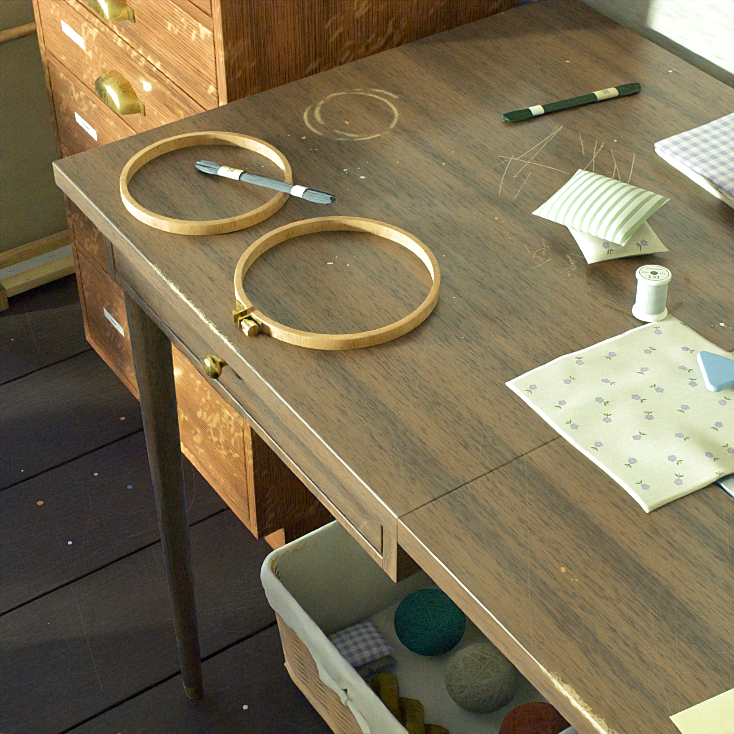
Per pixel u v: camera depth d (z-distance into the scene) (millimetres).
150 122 1688
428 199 1280
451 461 1030
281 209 1268
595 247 1200
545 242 1231
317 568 1781
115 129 1791
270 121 1380
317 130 1368
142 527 2026
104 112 1802
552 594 936
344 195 1285
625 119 1382
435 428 1056
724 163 1288
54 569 1968
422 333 1138
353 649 1795
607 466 1023
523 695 1795
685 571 951
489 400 1079
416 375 1100
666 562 957
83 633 1884
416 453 1036
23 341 2335
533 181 1301
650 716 865
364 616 1881
